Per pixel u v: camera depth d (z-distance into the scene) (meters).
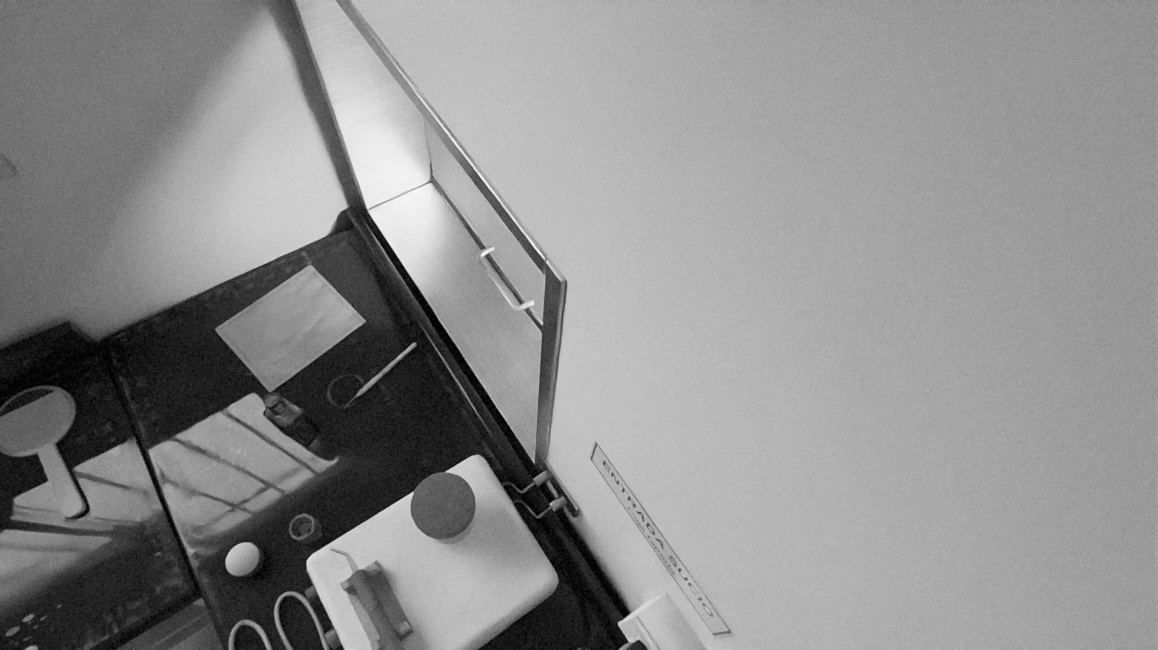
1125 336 0.148
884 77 0.167
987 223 0.163
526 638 0.849
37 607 0.818
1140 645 0.186
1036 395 0.175
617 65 0.266
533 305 0.990
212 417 0.952
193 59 0.768
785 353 0.265
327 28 0.795
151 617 0.825
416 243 1.065
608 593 0.932
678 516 0.487
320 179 1.029
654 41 0.239
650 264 0.327
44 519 0.867
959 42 0.147
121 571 0.845
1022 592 0.216
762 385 0.292
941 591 0.254
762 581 0.408
